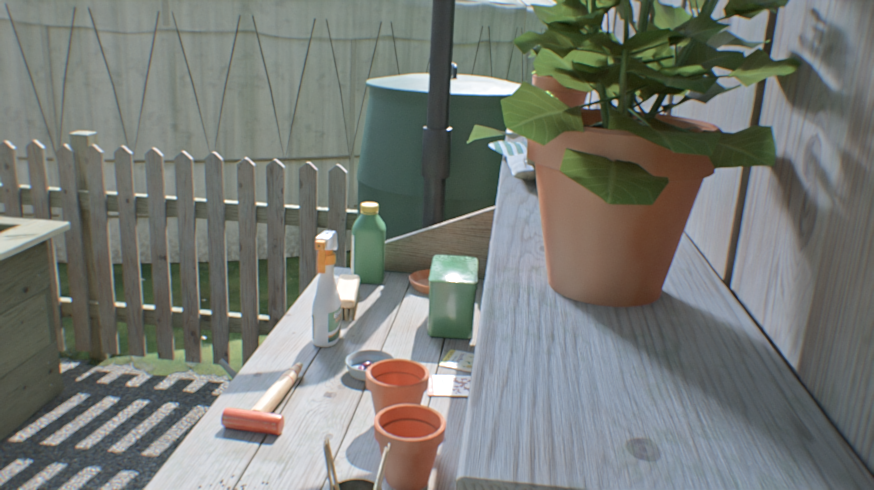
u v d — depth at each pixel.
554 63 0.460
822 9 0.412
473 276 1.548
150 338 3.501
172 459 1.093
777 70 0.451
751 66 0.453
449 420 1.237
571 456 0.308
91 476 2.470
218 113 4.334
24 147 4.229
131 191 2.976
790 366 0.418
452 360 1.447
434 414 1.076
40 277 2.782
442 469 1.102
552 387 0.365
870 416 0.317
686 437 0.327
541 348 0.408
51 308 2.867
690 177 0.437
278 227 2.951
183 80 4.230
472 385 0.364
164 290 3.084
